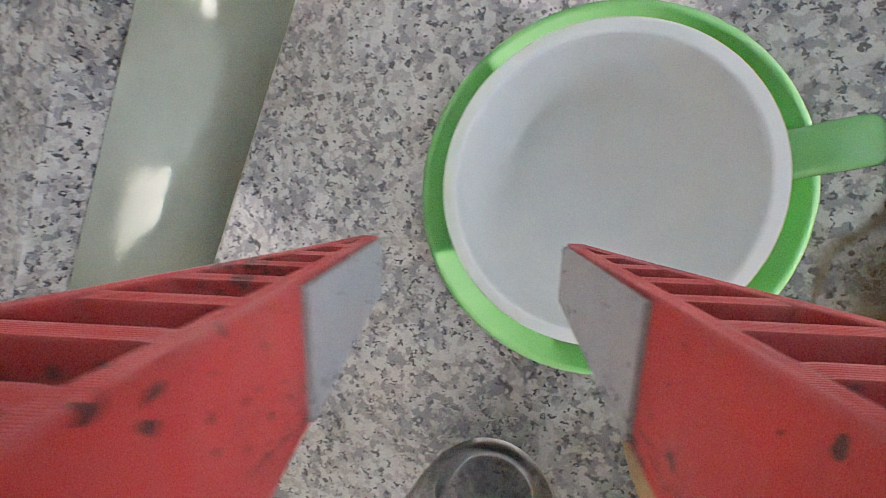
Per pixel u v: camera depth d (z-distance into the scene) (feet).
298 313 0.191
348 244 0.301
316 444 0.822
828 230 0.545
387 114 0.711
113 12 0.595
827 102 0.532
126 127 0.795
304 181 0.773
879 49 0.512
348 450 0.801
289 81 0.762
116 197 0.839
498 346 0.692
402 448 0.765
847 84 0.524
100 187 0.803
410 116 0.699
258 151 0.796
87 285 0.868
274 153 0.786
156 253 0.979
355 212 0.747
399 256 0.730
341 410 0.797
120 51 0.625
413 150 0.704
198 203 1.019
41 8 0.565
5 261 0.640
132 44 0.742
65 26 0.560
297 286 0.189
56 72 0.573
